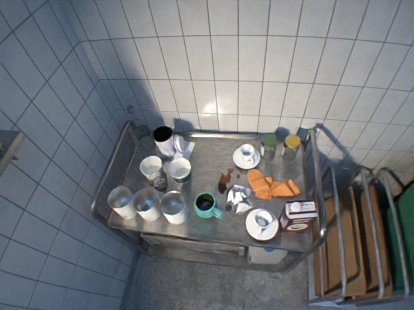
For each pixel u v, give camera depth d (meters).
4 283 0.673
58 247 0.932
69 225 0.997
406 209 1.120
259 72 0.966
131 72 1.069
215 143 1.238
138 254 1.726
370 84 0.912
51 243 0.893
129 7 0.817
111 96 1.221
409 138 1.110
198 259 1.460
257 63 0.933
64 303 0.962
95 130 1.140
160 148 1.145
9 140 0.556
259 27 0.812
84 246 1.104
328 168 1.340
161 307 1.539
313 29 0.781
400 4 0.643
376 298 0.959
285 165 1.122
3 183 0.680
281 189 1.036
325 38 0.799
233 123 1.245
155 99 1.193
